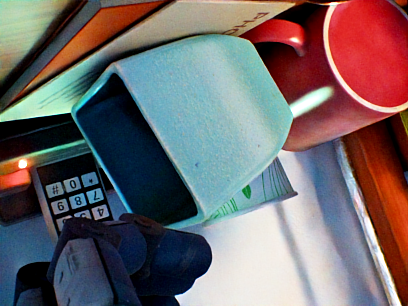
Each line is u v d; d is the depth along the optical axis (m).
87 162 0.540
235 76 0.375
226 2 0.336
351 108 0.428
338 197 0.801
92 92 0.378
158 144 0.431
